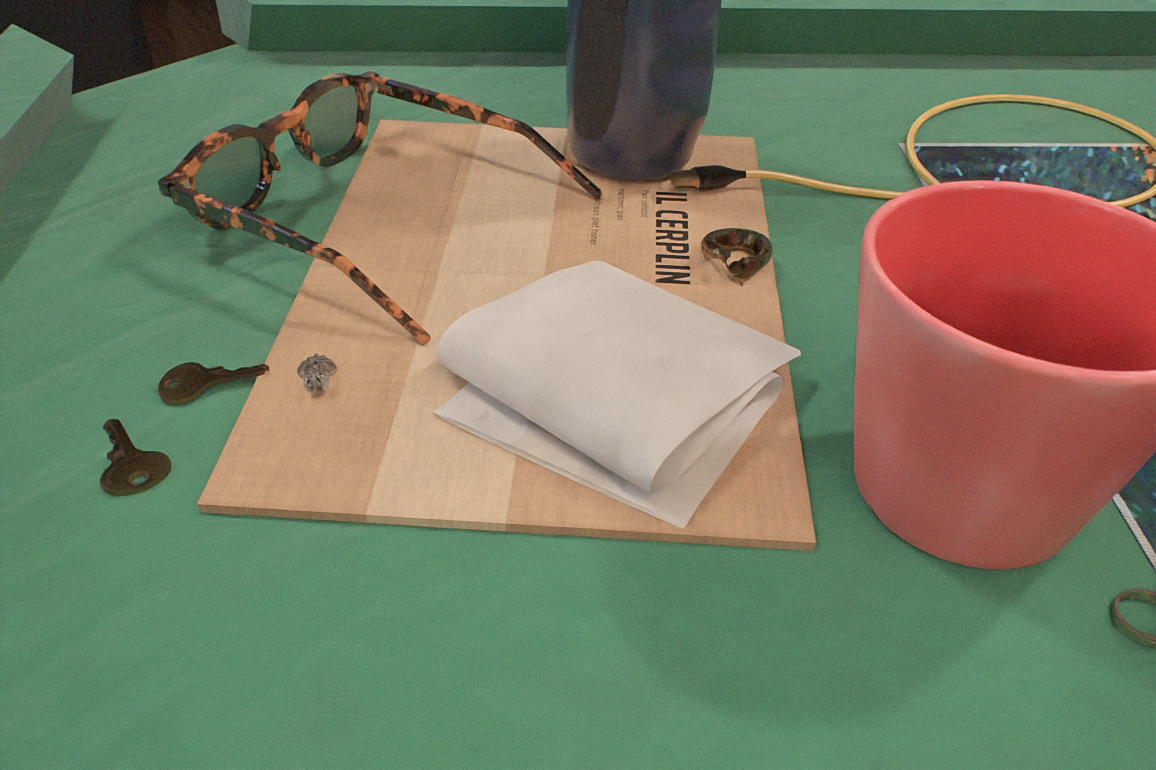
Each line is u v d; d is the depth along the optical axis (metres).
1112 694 0.302
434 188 0.518
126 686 0.298
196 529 0.345
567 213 0.501
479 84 0.625
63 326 0.430
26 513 0.349
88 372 0.407
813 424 0.392
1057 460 0.289
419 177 0.526
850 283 0.467
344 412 0.385
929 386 0.293
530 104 0.605
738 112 0.603
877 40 0.663
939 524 0.326
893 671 0.307
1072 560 0.342
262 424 0.379
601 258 0.471
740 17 0.642
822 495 0.363
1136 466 0.302
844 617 0.322
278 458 0.366
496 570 0.334
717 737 0.289
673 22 0.460
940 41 0.665
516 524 0.344
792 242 0.493
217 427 0.384
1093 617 0.324
